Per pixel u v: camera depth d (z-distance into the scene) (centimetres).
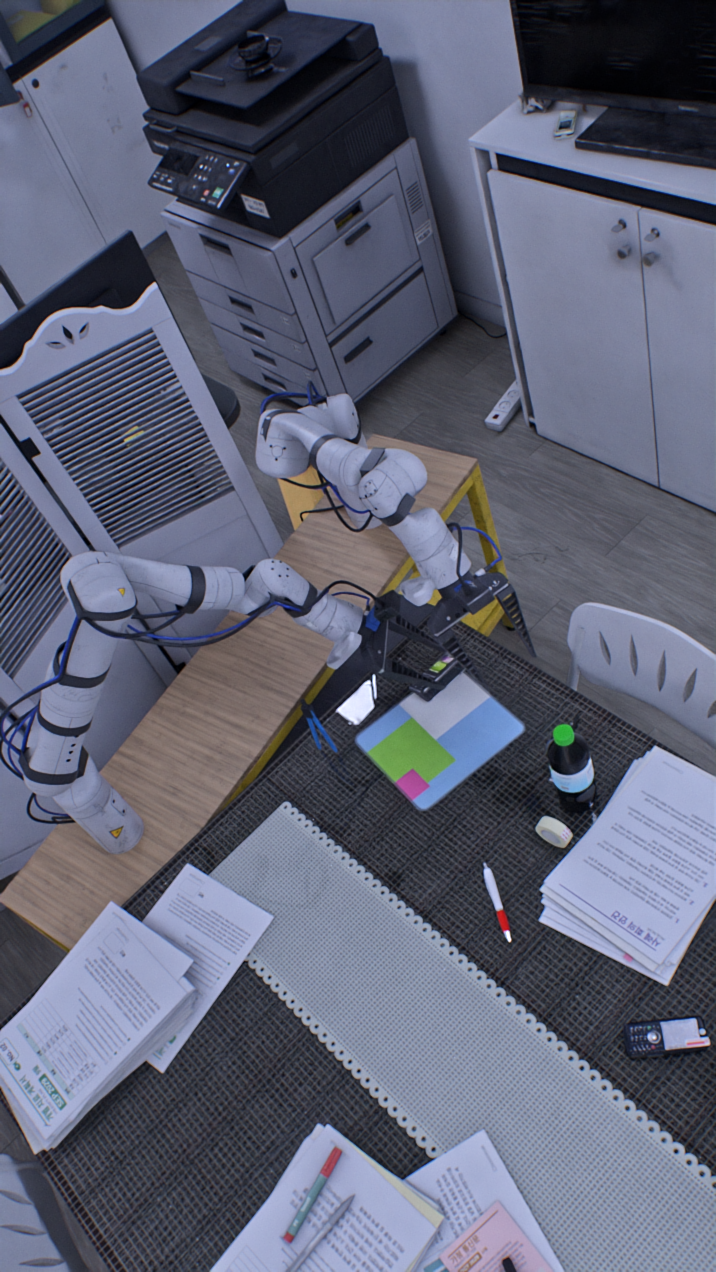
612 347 274.9
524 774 178.5
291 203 304.5
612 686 198.1
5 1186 164.8
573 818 171.2
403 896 171.7
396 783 184.0
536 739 181.8
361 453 160.9
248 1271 143.6
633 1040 147.0
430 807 179.2
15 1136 244.6
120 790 215.2
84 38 404.9
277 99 299.0
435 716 189.9
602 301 265.3
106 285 234.5
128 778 216.4
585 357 285.9
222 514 254.0
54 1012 172.8
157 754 217.9
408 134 320.2
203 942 176.4
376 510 156.1
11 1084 167.6
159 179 308.4
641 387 277.5
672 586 282.8
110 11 415.5
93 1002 171.8
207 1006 169.4
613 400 290.1
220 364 404.7
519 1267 135.5
